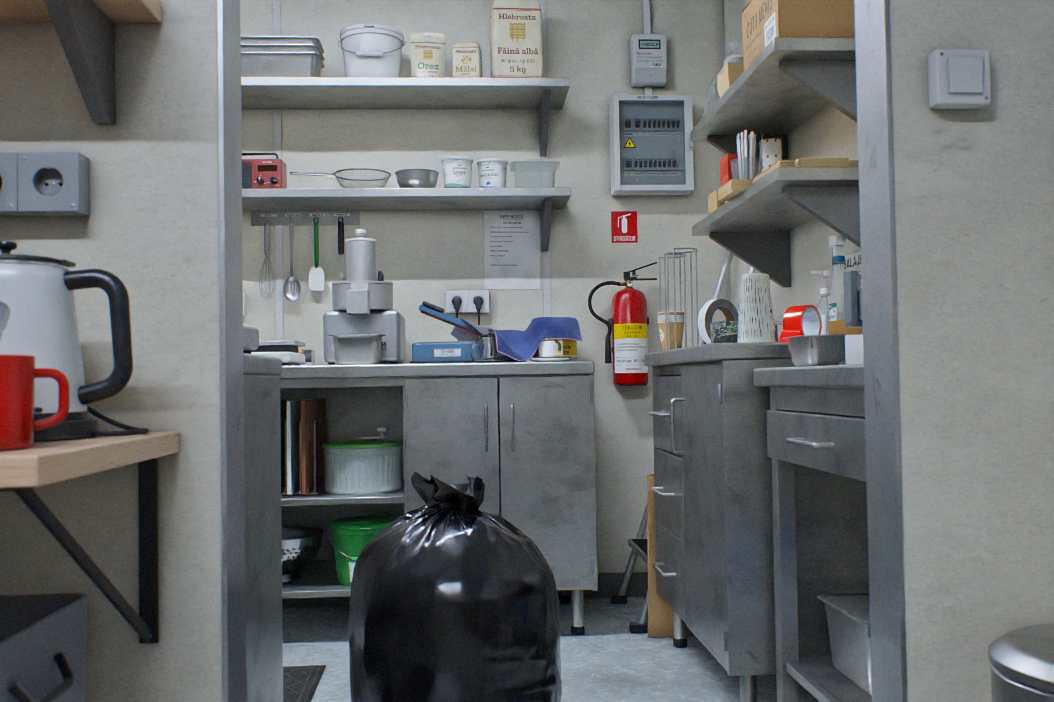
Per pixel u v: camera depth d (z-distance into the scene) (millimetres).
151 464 1350
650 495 3073
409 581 1874
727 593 2208
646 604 3167
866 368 1517
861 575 2227
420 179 3463
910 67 1438
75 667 1243
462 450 3101
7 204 1314
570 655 2920
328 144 3674
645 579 3695
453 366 3082
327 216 3663
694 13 3772
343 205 3571
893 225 1426
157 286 1365
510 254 3703
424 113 3699
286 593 3076
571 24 3742
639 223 3737
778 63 2344
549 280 3707
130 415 1358
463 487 2170
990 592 1424
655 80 3694
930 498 1422
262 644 1872
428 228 3688
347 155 3678
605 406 3710
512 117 3719
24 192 1316
